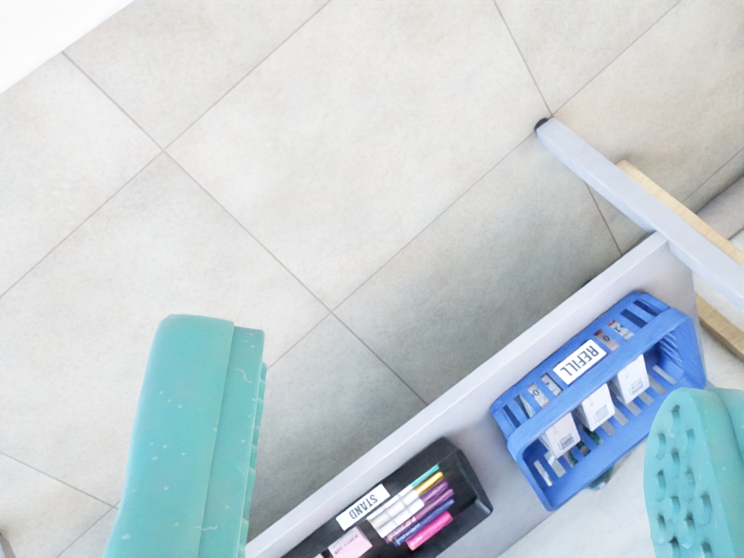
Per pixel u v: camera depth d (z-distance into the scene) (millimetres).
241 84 1294
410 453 1423
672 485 116
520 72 1539
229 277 1482
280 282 1542
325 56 1335
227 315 1526
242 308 1533
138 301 1420
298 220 1485
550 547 1775
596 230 1889
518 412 1423
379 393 1842
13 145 1182
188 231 1392
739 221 1987
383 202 1554
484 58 1484
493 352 1954
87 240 1315
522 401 1484
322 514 1400
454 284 1765
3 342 1342
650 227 1463
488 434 1502
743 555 100
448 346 1866
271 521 1907
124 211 1317
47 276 1316
